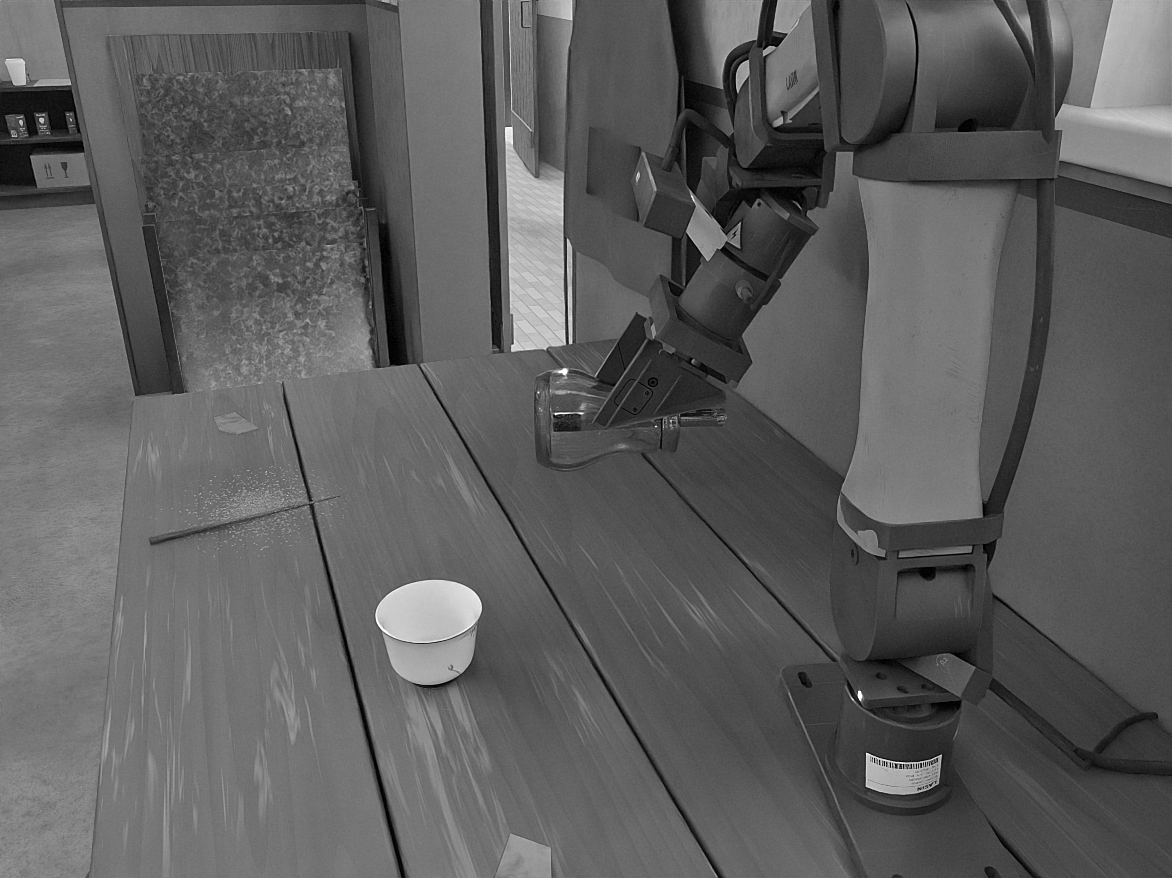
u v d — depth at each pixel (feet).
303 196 9.573
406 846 1.720
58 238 15.822
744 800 1.819
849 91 1.513
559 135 20.593
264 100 9.485
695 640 2.241
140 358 10.145
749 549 2.580
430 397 3.445
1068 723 2.003
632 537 2.633
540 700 2.056
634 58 3.585
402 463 3.002
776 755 1.921
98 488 8.512
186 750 1.925
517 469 2.974
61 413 9.878
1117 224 1.942
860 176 1.572
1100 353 2.025
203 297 9.179
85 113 9.097
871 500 1.628
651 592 2.407
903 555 1.618
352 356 9.836
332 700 2.055
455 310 9.312
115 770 1.877
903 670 1.761
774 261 2.360
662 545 2.598
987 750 1.934
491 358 3.782
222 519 2.705
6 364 11.031
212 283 9.167
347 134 9.862
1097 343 2.029
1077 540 2.155
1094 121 1.884
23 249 15.235
